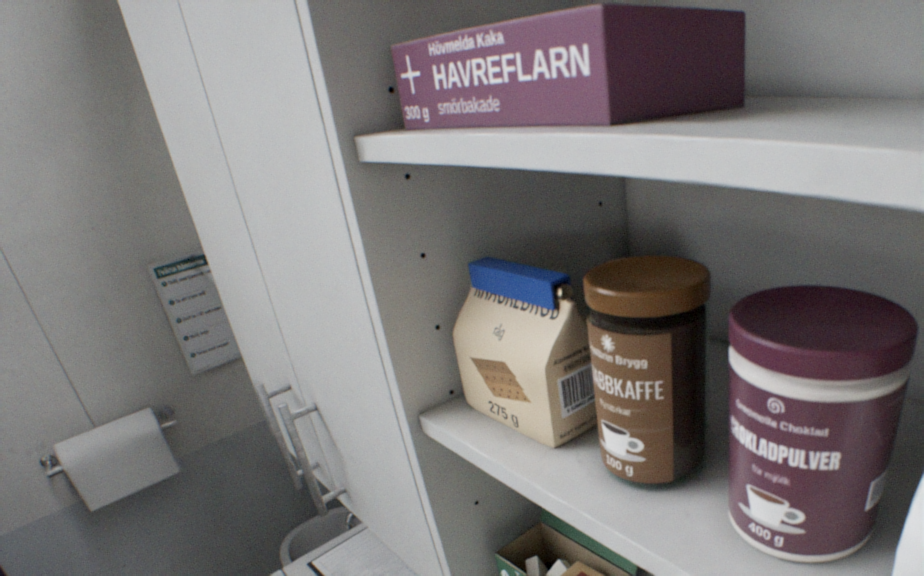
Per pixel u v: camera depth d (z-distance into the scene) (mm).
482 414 534
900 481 415
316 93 411
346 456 732
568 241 607
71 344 1287
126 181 1270
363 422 627
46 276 1215
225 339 1531
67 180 1189
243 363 1598
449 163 351
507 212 543
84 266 1261
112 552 1480
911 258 465
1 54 1046
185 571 1639
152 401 1454
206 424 1572
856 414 298
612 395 396
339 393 647
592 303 374
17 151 1113
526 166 306
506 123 345
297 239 552
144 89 1237
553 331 443
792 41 454
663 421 395
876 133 223
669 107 325
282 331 717
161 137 1292
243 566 1768
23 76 1081
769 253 554
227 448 1633
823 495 325
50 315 1241
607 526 397
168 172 1325
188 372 1498
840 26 425
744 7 468
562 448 480
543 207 570
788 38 455
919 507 282
